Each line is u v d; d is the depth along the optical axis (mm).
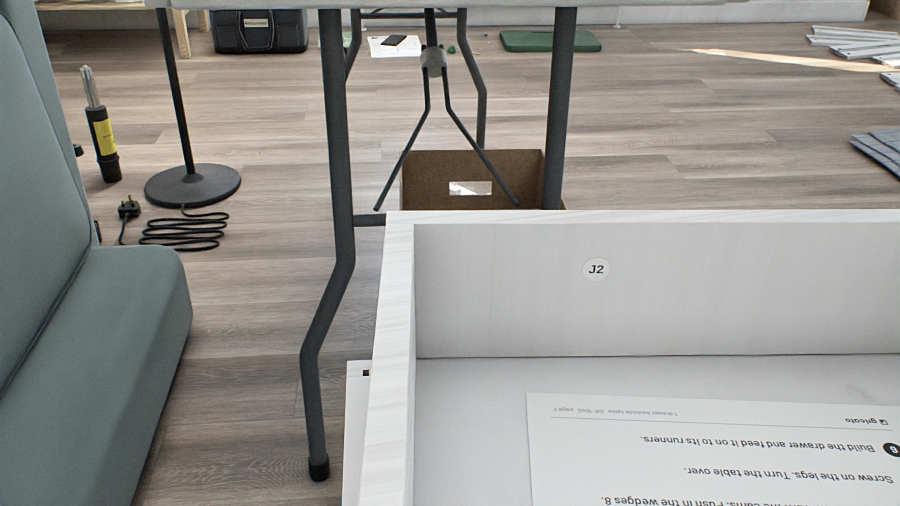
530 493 359
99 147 1872
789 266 418
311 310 1458
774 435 393
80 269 1227
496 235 402
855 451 384
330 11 780
